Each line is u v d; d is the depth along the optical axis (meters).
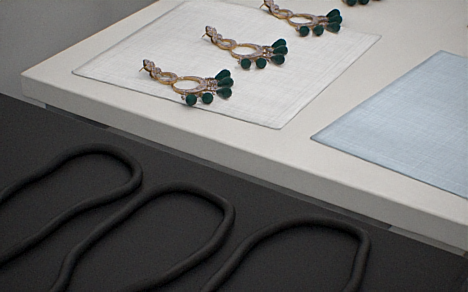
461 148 0.774
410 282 0.507
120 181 0.587
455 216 0.699
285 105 0.832
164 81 0.861
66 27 1.043
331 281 0.508
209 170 0.597
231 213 0.549
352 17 0.989
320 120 0.814
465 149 0.772
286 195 0.574
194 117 0.819
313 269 0.516
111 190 0.568
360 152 0.769
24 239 0.528
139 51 0.919
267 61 0.902
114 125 0.847
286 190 1.558
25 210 0.562
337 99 0.845
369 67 0.895
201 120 0.814
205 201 0.569
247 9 1.001
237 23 0.972
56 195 0.575
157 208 0.563
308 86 0.861
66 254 0.519
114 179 0.589
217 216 0.557
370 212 0.734
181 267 0.509
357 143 0.780
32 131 0.636
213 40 0.928
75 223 0.551
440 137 0.788
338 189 0.741
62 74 0.884
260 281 0.508
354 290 0.492
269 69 0.888
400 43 0.938
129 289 0.494
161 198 0.572
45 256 0.526
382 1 1.023
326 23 0.969
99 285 0.505
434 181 0.734
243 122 0.812
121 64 0.897
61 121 0.647
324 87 0.859
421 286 0.504
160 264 0.520
